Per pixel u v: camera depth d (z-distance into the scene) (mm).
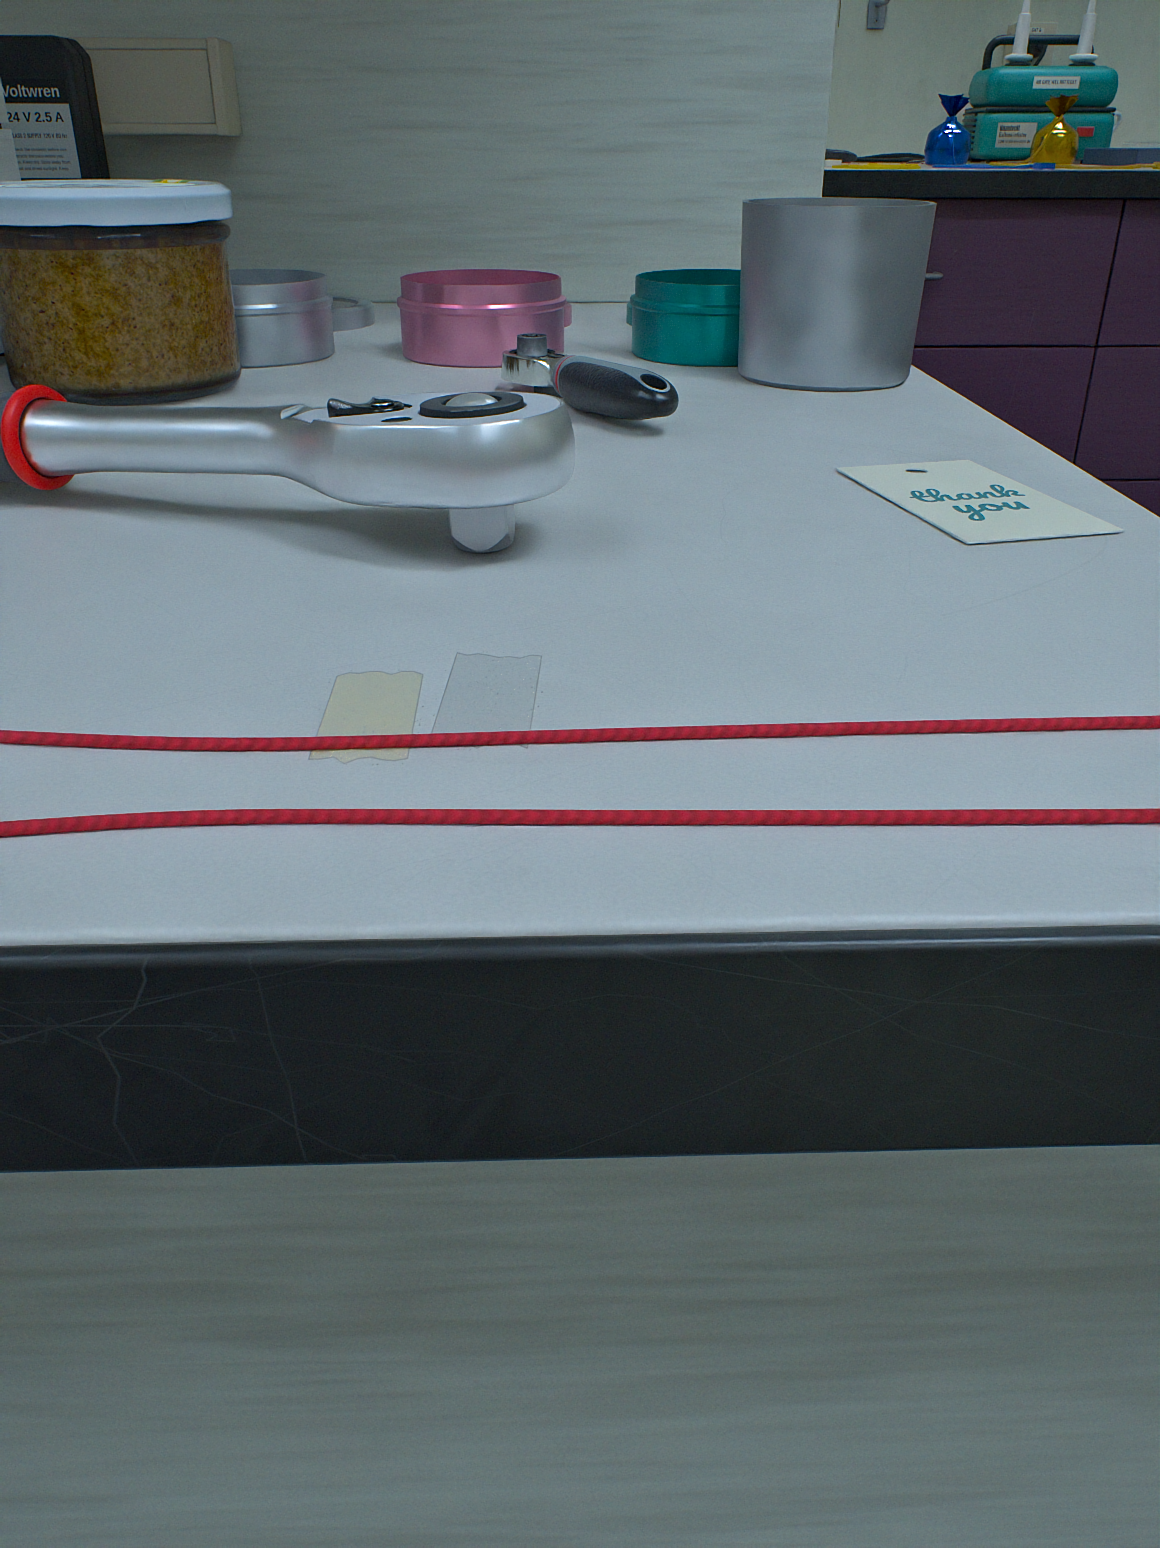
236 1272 204
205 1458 227
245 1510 235
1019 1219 204
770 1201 200
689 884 149
